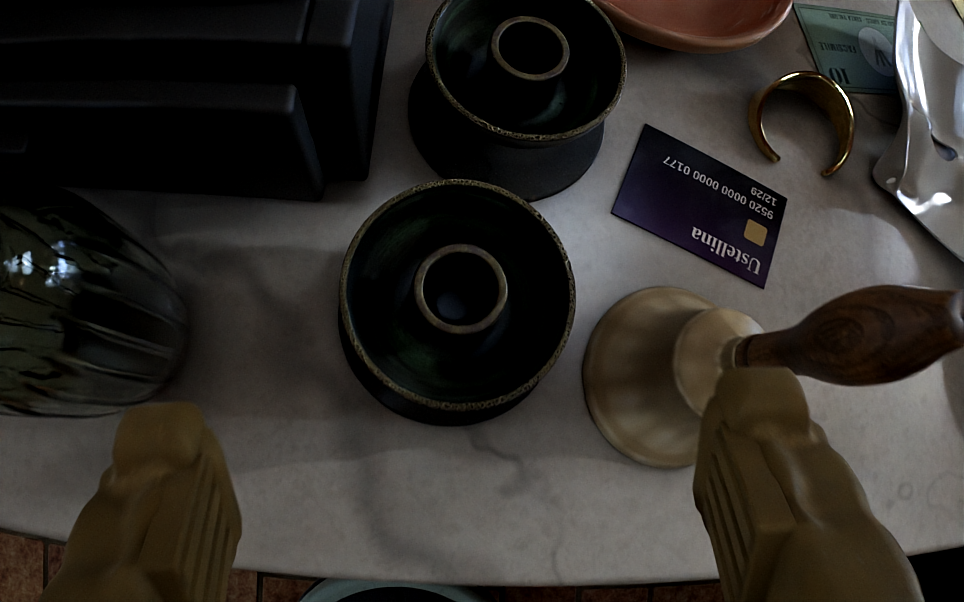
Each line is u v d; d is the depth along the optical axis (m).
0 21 0.142
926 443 0.280
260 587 1.030
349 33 0.158
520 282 0.233
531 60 0.250
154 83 0.160
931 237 0.307
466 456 0.244
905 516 0.269
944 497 0.275
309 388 0.240
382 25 0.233
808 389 0.274
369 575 0.229
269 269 0.247
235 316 0.241
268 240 0.250
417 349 0.225
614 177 0.280
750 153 0.296
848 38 0.326
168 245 0.242
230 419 0.233
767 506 0.077
